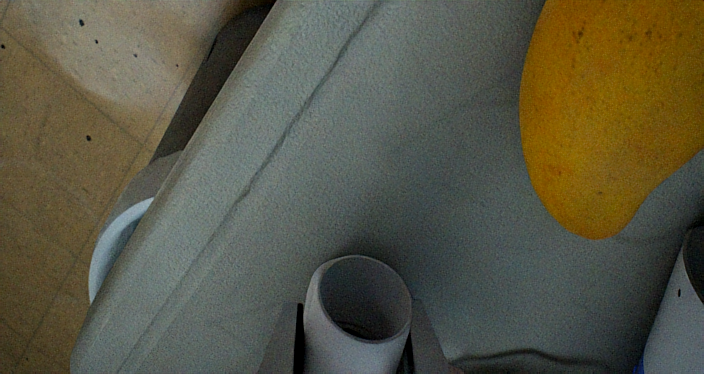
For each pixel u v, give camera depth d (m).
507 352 0.331
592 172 0.224
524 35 0.265
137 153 1.242
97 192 1.287
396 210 0.302
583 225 0.240
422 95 0.279
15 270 1.397
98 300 0.362
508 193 0.294
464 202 0.298
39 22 1.153
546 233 0.301
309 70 0.278
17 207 1.324
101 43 1.159
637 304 0.315
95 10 1.136
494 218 0.300
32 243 1.359
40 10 1.144
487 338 0.329
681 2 0.193
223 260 0.321
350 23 0.269
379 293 0.275
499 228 0.302
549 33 0.224
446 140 0.286
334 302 0.278
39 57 1.181
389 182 0.296
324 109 0.285
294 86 0.282
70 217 1.319
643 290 0.311
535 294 0.316
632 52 0.201
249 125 0.291
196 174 0.304
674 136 0.207
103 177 1.271
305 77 0.280
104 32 1.150
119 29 1.146
